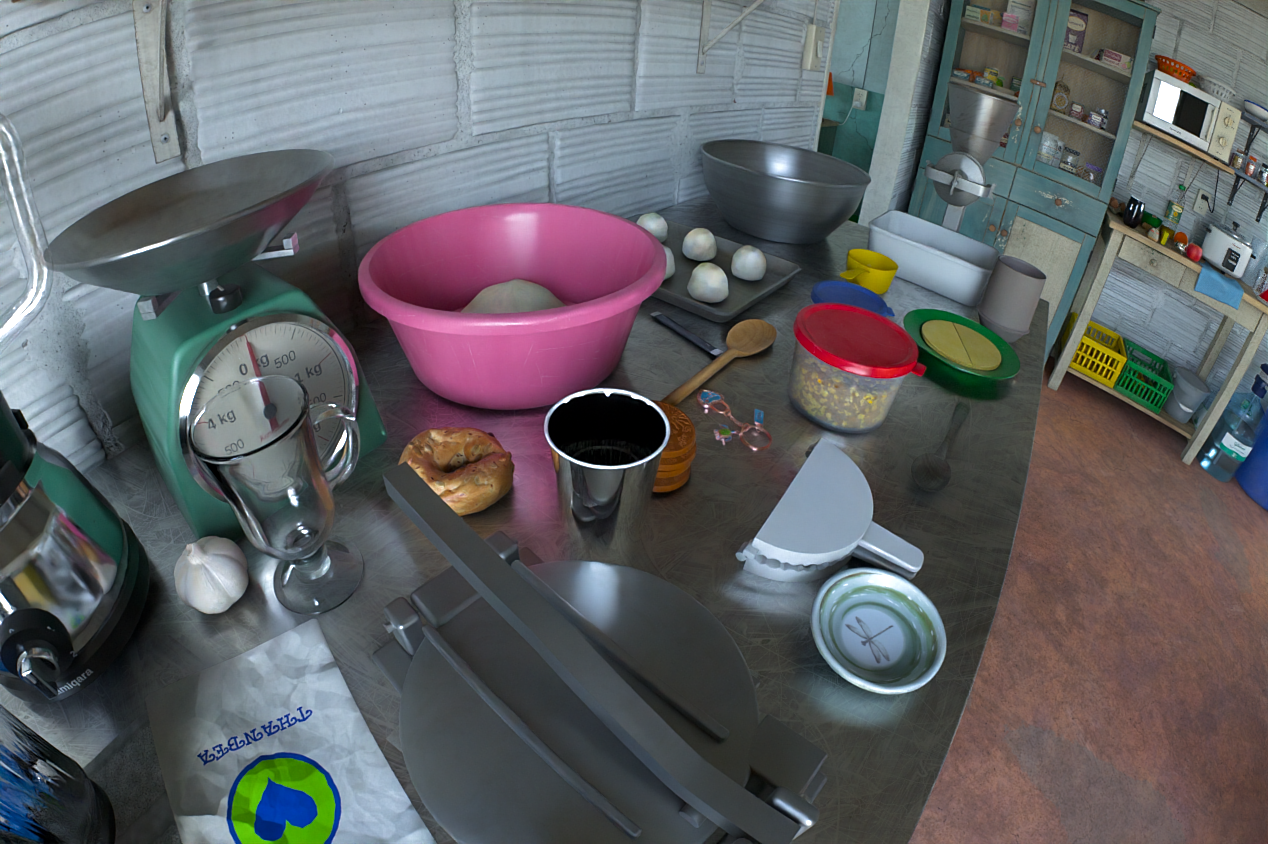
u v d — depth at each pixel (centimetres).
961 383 61.7
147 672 27.8
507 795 23.1
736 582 38.8
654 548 40.9
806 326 52.4
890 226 95.0
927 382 61.1
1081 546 153.0
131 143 33.6
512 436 49.5
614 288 63.2
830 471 43.3
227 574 31.6
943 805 94.7
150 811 20.8
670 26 79.9
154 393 31.3
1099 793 90.0
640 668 28.4
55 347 34.4
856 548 40.1
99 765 21.6
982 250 86.6
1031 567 146.6
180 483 31.7
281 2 37.9
